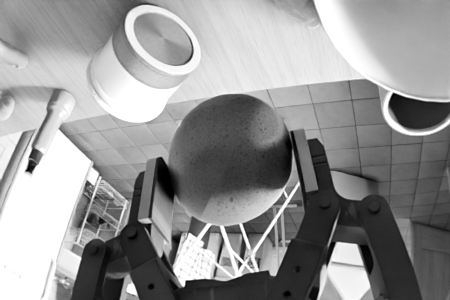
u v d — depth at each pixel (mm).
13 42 461
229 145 144
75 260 2411
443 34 217
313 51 401
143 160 2533
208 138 147
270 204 164
